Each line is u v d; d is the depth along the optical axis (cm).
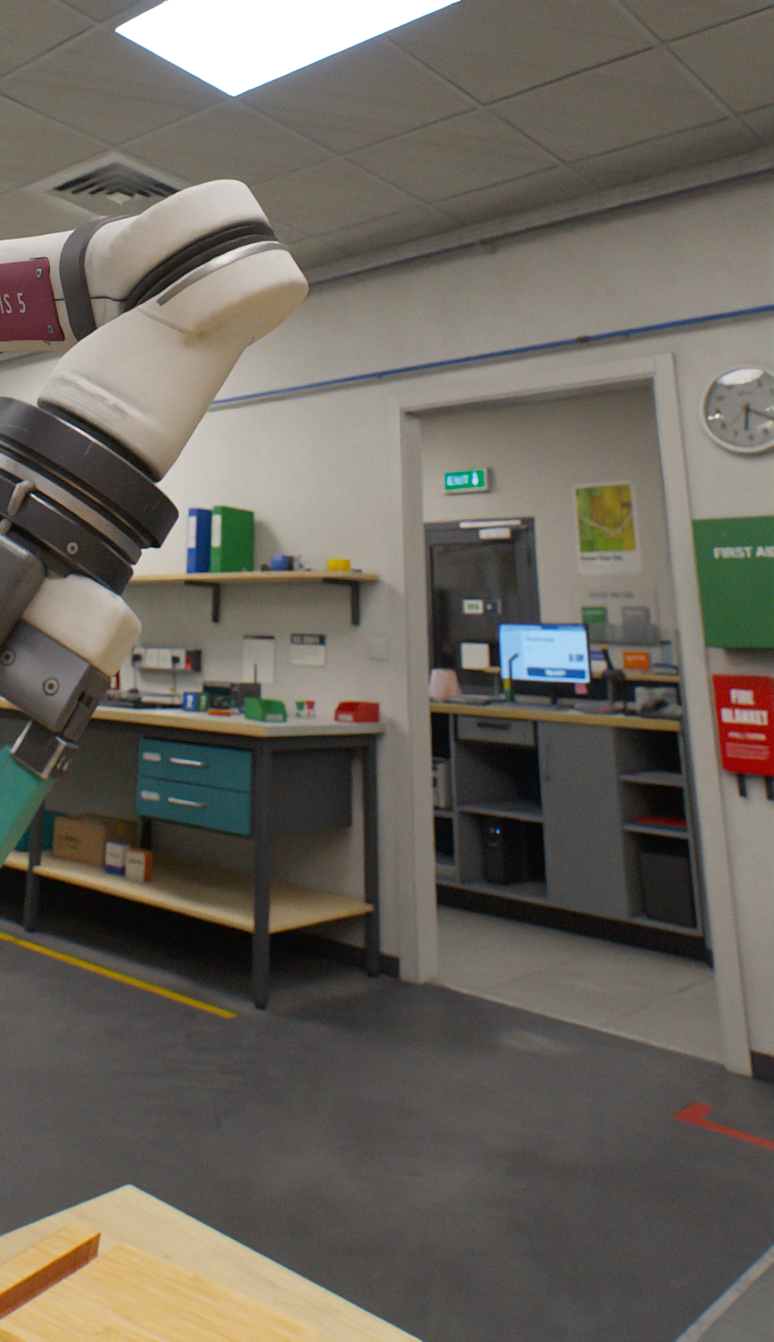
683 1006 384.0
